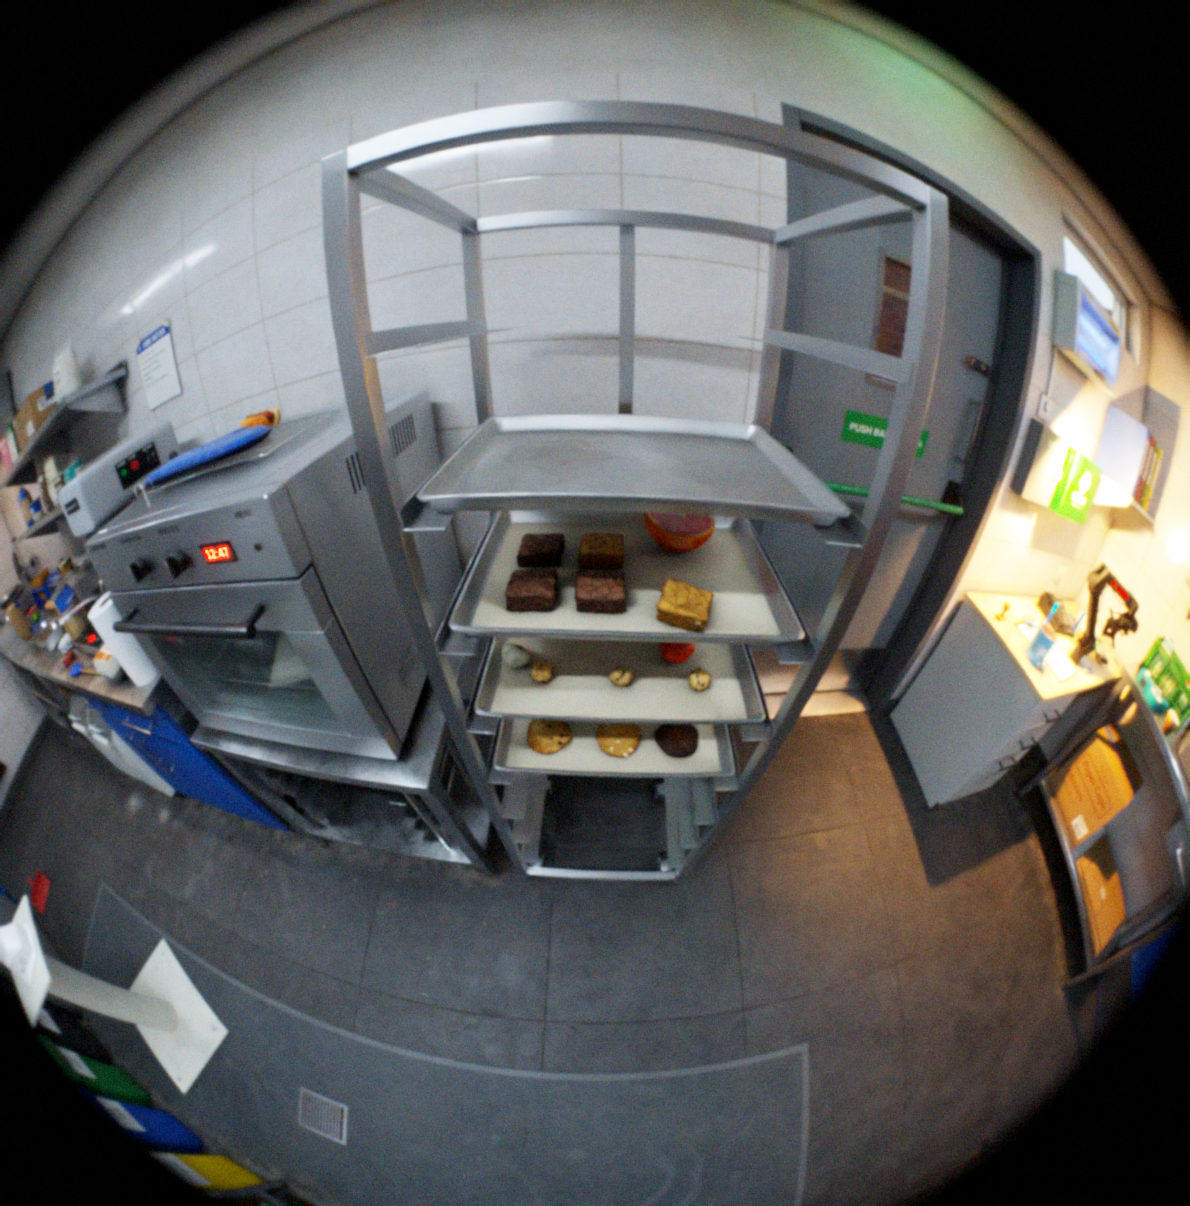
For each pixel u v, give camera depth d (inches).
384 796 49.81
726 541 25.87
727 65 9.51
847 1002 29.22
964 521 40.62
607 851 50.37
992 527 37.37
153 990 21.01
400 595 16.50
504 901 45.07
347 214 6.95
